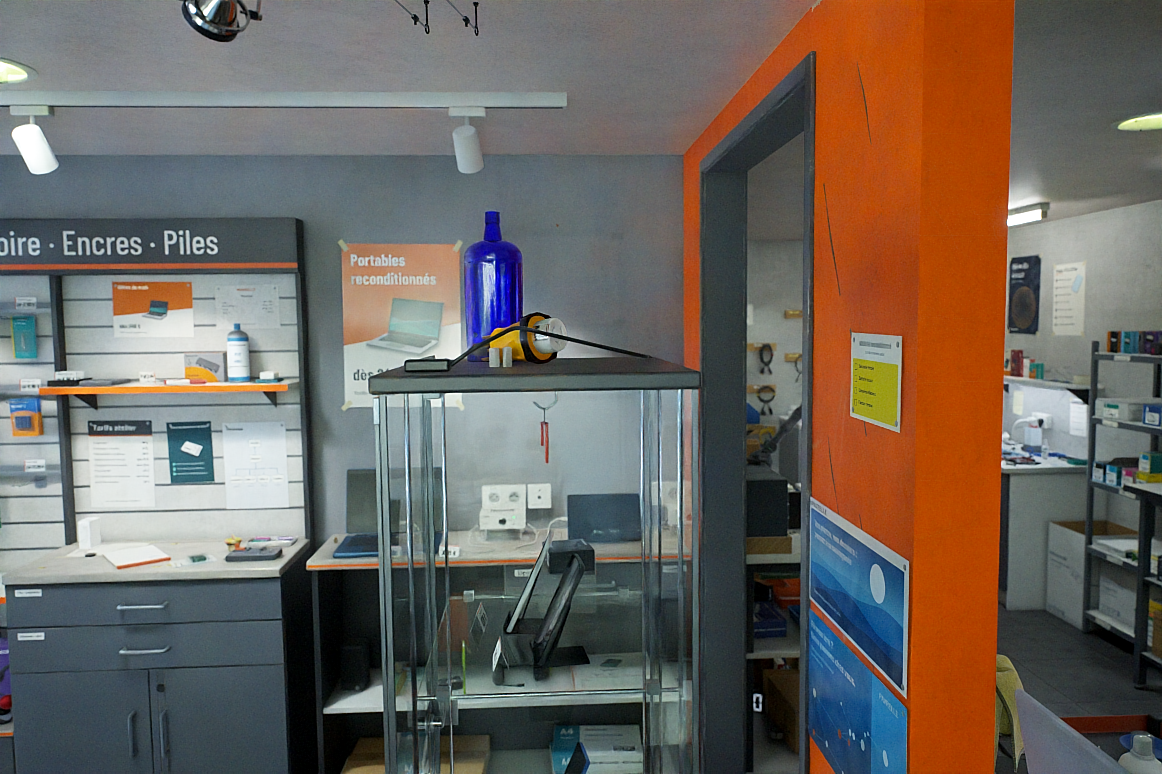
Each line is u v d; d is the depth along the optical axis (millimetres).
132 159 2875
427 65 1909
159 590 2587
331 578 2854
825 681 1547
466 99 2133
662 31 1702
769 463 3649
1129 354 4076
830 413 1509
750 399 6404
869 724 1341
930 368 1161
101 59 1844
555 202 2960
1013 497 4727
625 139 2714
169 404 2915
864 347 1335
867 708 1348
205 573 2578
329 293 2944
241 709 2629
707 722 2732
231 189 2899
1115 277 4675
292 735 2696
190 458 2931
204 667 2615
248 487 2950
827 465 1529
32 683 2589
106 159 2870
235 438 2934
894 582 1236
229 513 2955
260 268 2830
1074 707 3590
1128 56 1912
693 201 2797
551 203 2960
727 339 2638
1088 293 4906
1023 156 3094
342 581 3000
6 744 2599
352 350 2960
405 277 2950
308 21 1624
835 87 1458
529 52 1825
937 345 1159
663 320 3012
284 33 1690
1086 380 4779
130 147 2756
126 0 1512
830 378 1506
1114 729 1727
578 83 2068
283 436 2942
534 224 2962
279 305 2909
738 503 2681
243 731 2635
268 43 1749
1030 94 2227
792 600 3183
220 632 2607
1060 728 974
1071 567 4534
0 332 2867
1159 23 1698
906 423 1196
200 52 1803
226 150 2818
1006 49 1133
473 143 2123
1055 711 3555
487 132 2591
